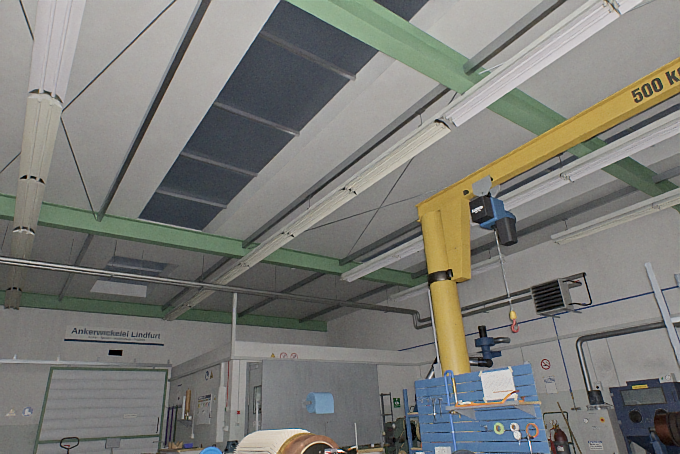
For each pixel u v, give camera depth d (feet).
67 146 16.632
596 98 15.667
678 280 10.279
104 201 20.276
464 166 19.431
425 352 34.925
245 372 27.203
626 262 24.370
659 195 20.668
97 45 12.438
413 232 25.924
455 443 12.193
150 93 14.288
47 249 25.431
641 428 21.098
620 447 21.309
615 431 21.564
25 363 31.214
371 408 19.926
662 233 23.235
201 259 28.165
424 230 15.685
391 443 26.705
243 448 8.192
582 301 25.879
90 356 33.841
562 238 23.780
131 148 16.289
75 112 14.931
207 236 24.693
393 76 14.152
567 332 26.232
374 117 15.998
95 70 13.277
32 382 31.255
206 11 11.616
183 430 31.637
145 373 35.405
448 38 12.856
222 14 11.725
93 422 32.277
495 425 11.266
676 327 21.940
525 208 24.937
